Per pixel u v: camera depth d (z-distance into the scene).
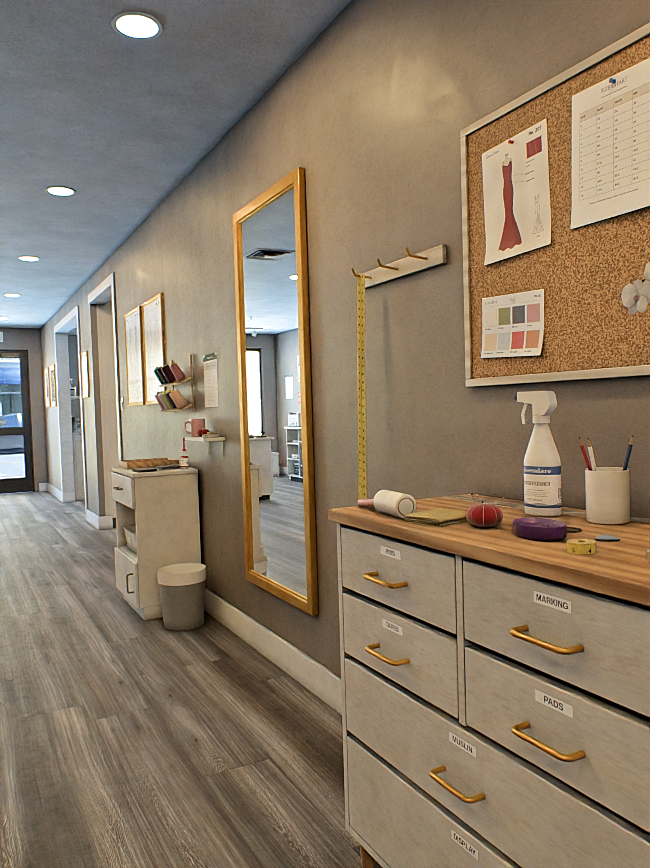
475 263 1.786
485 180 1.736
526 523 1.261
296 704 2.648
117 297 5.634
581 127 1.470
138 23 2.372
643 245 1.354
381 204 2.181
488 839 1.206
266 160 2.934
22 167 3.714
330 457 2.557
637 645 0.920
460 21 1.814
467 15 1.789
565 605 1.026
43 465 10.519
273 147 2.866
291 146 2.719
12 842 1.840
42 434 10.502
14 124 3.167
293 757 2.245
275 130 2.841
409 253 1.929
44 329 10.056
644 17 1.344
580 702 1.010
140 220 4.798
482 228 1.756
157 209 4.460
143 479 3.764
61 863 1.748
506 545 1.154
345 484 2.468
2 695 2.819
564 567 1.003
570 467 1.560
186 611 3.577
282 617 3.013
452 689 1.276
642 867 0.929
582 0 1.471
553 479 1.420
